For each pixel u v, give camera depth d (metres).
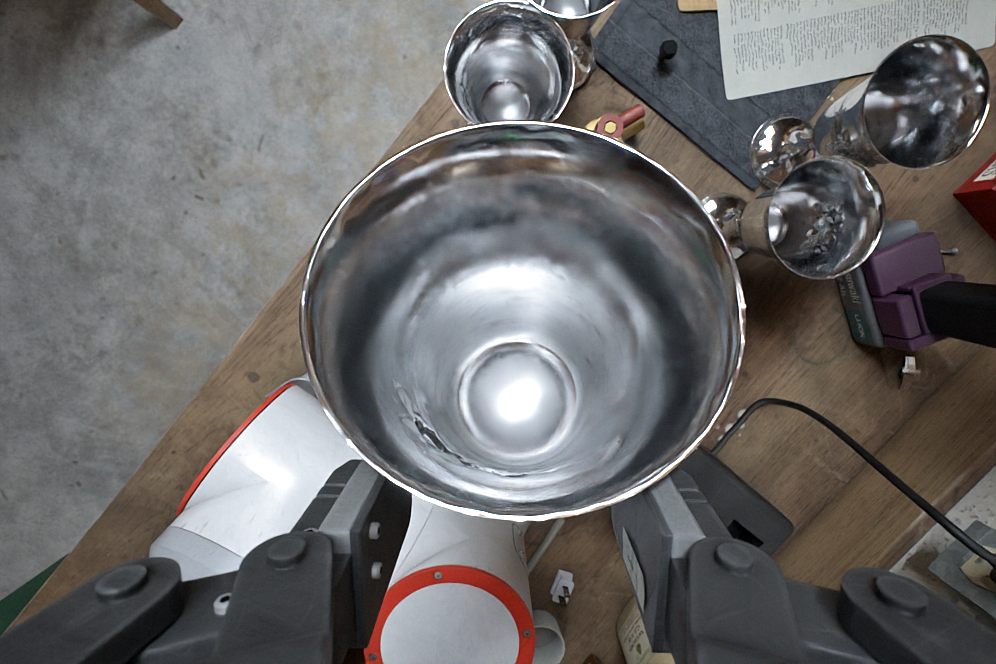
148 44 1.290
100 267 1.366
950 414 0.531
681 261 0.114
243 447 0.318
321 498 0.092
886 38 0.499
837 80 0.504
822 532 0.558
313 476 0.328
